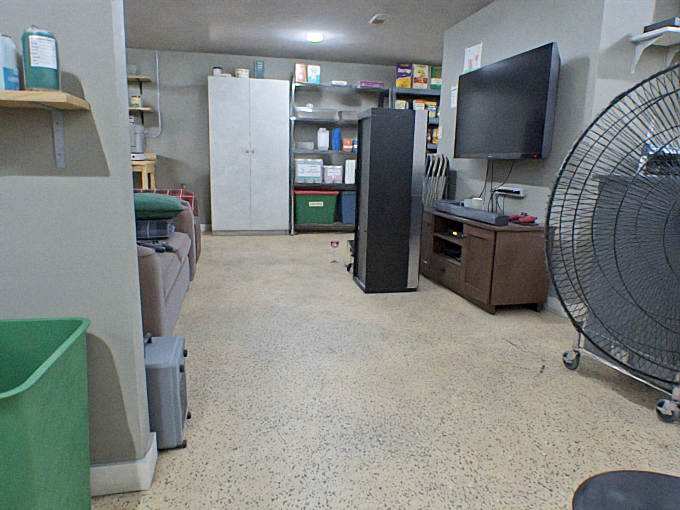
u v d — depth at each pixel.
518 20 3.181
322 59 5.634
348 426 1.588
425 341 2.370
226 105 5.144
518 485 1.306
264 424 1.587
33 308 1.105
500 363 2.123
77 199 1.079
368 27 4.245
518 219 2.742
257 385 1.863
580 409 1.727
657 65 2.586
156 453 1.376
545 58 2.622
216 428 1.555
